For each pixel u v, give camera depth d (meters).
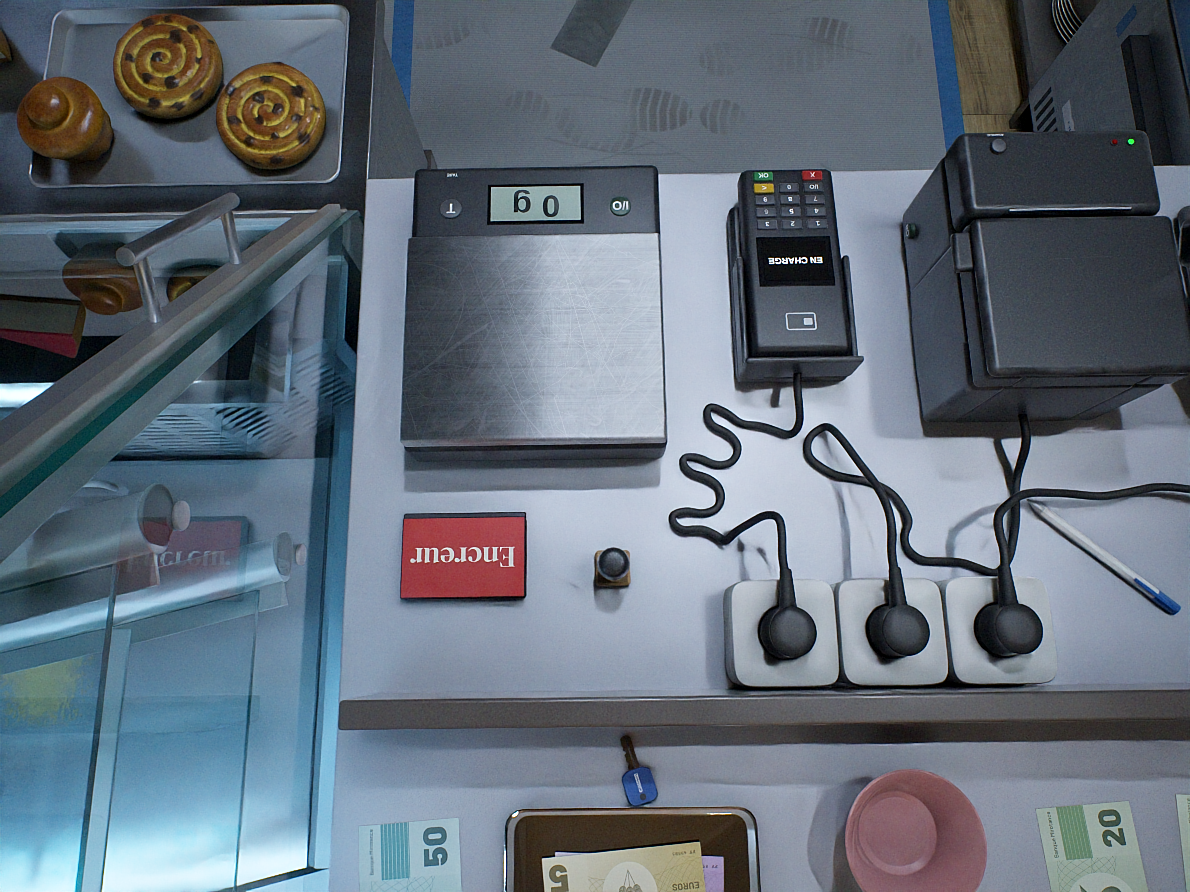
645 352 0.675
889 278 0.762
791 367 0.694
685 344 0.750
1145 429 0.728
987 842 0.653
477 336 0.679
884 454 0.725
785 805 0.661
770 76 1.897
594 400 0.666
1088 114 1.529
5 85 0.870
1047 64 1.762
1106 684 0.668
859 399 0.736
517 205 0.726
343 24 0.881
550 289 0.688
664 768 0.668
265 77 0.832
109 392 0.414
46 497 0.365
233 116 0.824
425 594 0.685
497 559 0.691
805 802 0.661
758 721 0.580
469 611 0.698
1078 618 0.691
